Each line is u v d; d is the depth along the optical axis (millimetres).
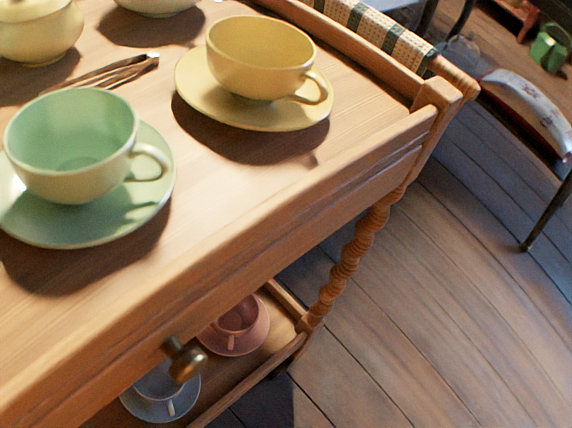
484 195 1213
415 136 361
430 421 1039
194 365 352
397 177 419
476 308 1113
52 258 333
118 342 317
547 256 1165
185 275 301
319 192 332
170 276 295
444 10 1550
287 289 1118
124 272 330
